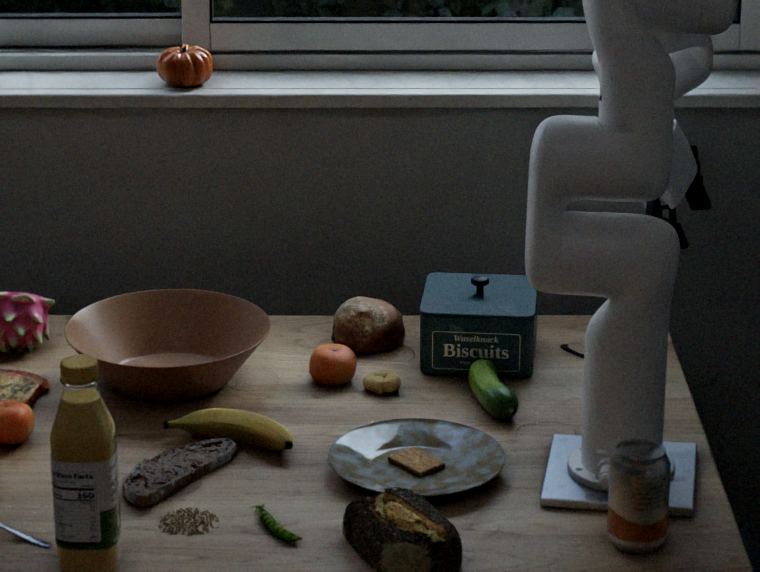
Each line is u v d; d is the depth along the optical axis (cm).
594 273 226.8
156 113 298.4
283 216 303.1
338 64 306.6
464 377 267.2
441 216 303.1
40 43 309.6
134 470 236.8
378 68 306.8
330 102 294.6
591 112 298.4
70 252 304.7
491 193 302.0
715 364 310.2
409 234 303.9
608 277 226.7
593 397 232.7
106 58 306.3
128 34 309.2
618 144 225.0
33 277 305.9
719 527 226.8
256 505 230.8
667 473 218.9
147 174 301.1
